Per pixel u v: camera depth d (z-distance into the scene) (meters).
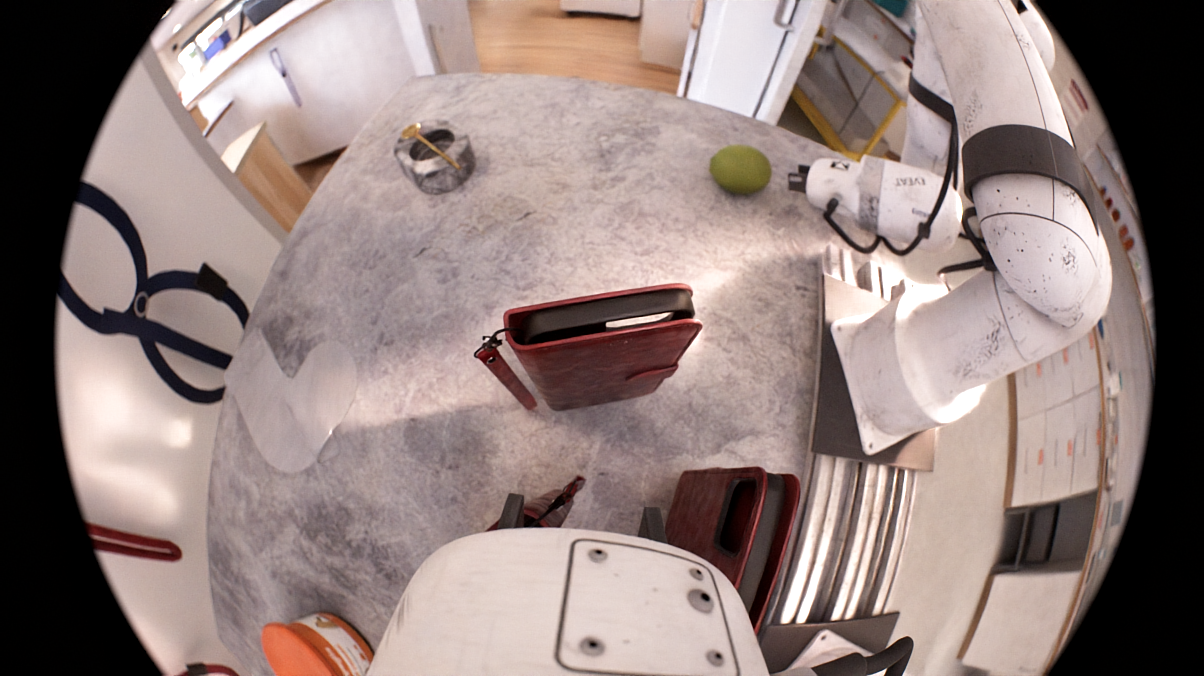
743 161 0.347
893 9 1.172
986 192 0.083
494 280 0.354
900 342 0.228
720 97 0.866
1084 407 0.493
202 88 0.549
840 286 0.327
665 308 0.168
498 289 0.351
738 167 0.351
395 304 0.343
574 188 0.393
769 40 0.635
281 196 1.116
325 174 1.527
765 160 0.348
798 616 0.232
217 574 0.208
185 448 0.275
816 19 0.461
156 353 0.187
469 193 0.389
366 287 0.348
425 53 1.013
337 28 0.811
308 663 0.143
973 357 0.164
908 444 0.276
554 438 0.309
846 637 0.214
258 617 0.204
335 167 0.412
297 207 1.255
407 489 0.287
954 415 0.210
